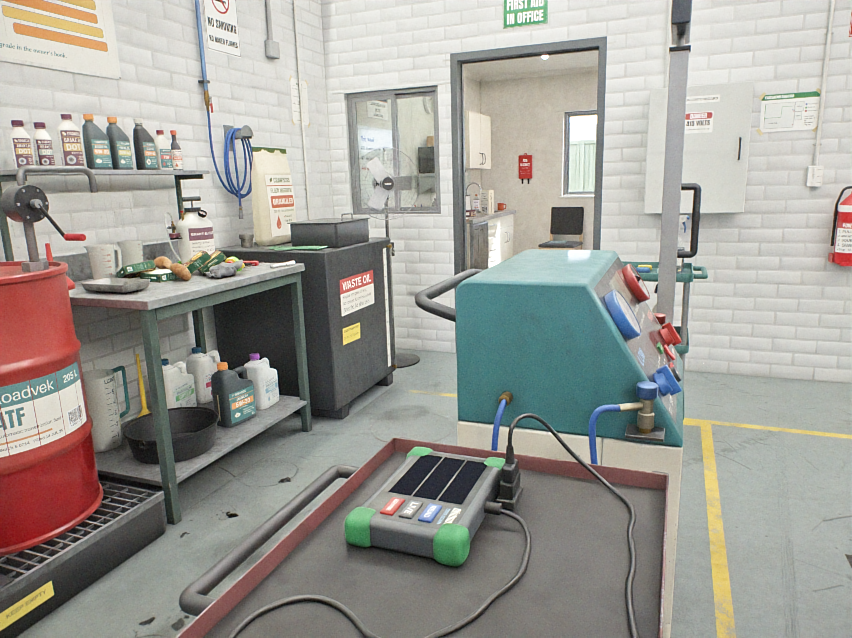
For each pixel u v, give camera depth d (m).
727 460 2.852
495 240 7.210
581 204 8.047
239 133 3.645
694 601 1.919
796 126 3.644
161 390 2.340
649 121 3.779
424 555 0.751
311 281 3.296
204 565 2.179
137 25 3.065
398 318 4.895
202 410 2.873
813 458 2.845
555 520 0.834
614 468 0.928
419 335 4.859
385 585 0.710
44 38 2.620
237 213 3.837
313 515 0.829
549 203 8.196
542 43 4.063
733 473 2.727
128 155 2.869
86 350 2.898
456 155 4.437
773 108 3.666
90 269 2.832
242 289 2.743
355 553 0.773
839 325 3.783
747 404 3.530
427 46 4.350
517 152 8.208
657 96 3.734
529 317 1.090
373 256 3.730
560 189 8.105
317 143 4.634
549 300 1.070
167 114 3.274
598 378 1.068
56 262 2.229
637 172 4.020
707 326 4.063
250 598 0.695
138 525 2.260
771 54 3.616
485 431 1.169
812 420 3.277
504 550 0.770
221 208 3.700
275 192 3.641
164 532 2.382
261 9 3.944
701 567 2.084
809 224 3.728
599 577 0.713
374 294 3.770
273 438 3.257
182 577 2.115
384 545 0.769
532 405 1.123
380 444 3.142
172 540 2.340
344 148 4.755
